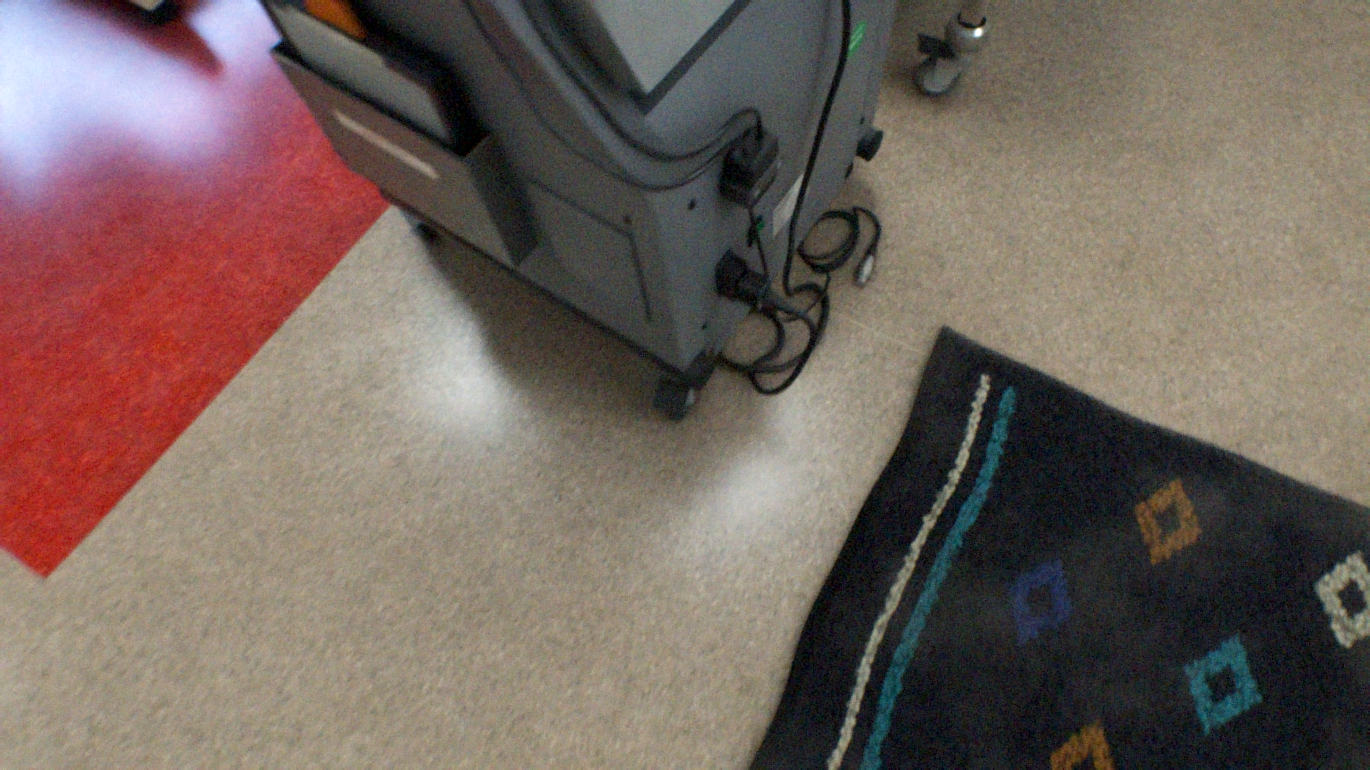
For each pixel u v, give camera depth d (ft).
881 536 2.582
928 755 2.307
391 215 3.270
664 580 2.574
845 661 2.418
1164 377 2.812
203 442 2.855
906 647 2.436
